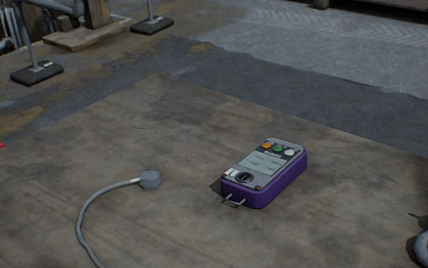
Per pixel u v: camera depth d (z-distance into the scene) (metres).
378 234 0.777
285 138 1.009
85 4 4.018
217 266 0.748
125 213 0.859
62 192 0.918
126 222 0.840
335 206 0.836
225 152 0.984
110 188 0.917
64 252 0.793
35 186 0.938
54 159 1.006
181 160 0.973
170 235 0.808
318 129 1.027
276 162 0.883
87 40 3.915
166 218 0.841
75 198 0.901
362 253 0.748
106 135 1.065
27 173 0.973
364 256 0.743
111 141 1.045
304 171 0.918
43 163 0.997
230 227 0.813
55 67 3.533
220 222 0.824
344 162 0.931
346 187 0.873
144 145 1.024
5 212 0.883
